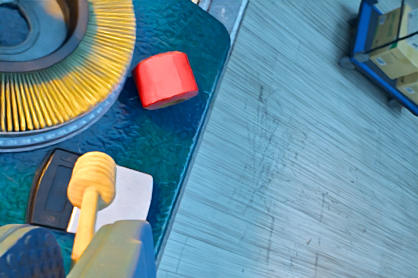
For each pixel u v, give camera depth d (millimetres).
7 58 333
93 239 83
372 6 2145
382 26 2092
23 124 287
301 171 1853
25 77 308
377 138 2255
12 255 81
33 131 298
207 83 461
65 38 328
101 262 72
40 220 317
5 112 326
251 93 1742
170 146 421
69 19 336
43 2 356
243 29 1771
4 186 325
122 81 372
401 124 2427
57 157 332
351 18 2207
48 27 356
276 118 1809
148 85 365
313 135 1940
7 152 330
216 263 1508
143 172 382
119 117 392
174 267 1404
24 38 351
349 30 2252
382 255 2120
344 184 2023
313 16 2078
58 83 319
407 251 2263
